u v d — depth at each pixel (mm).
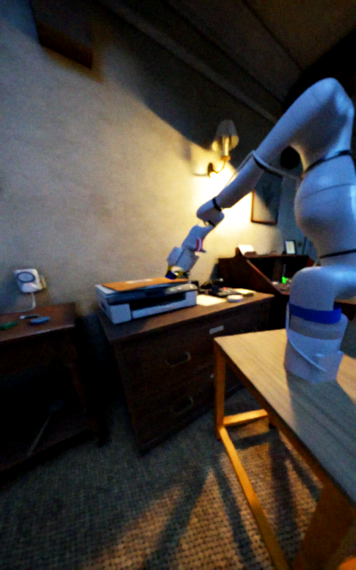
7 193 631
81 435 764
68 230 757
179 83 852
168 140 891
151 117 823
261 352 472
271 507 520
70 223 755
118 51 699
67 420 688
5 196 630
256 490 560
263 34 923
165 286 697
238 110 1073
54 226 728
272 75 1102
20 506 546
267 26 902
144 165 859
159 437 697
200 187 1064
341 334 319
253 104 1103
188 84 876
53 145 665
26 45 571
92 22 639
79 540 474
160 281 753
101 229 826
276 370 396
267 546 393
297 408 296
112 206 827
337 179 280
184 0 754
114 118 746
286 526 483
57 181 697
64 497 563
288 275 1502
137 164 841
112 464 649
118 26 680
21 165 632
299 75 1143
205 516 508
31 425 673
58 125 659
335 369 349
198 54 866
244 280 1120
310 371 351
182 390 705
